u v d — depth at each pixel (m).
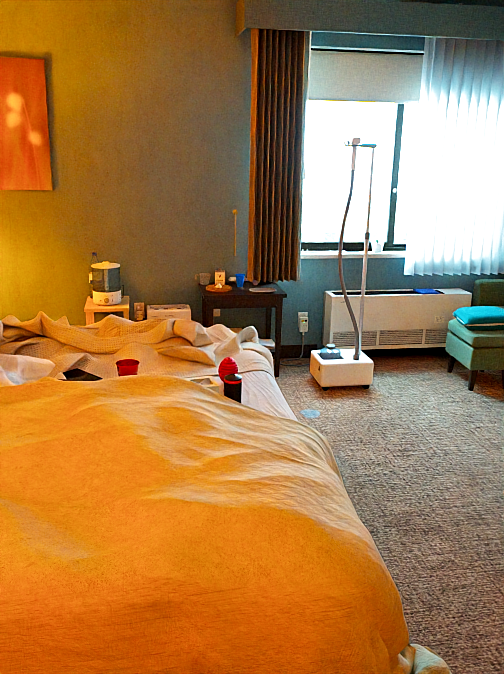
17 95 4.138
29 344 2.929
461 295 4.835
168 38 4.224
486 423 3.862
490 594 2.378
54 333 2.972
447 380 4.567
